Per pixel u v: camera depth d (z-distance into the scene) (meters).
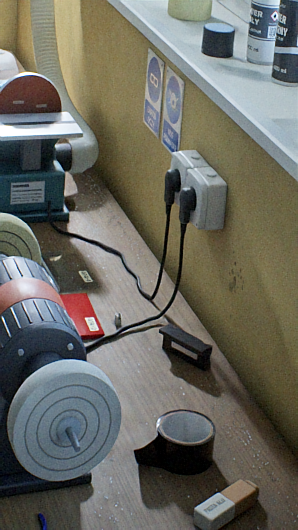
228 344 2.124
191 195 2.099
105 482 1.726
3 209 2.477
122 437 1.833
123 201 2.674
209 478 1.762
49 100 2.503
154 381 1.989
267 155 1.929
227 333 2.126
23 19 3.522
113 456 1.786
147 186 2.510
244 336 2.053
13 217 1.885
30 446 1.490
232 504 1.669
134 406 1.915
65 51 3.088
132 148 2.595
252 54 2.187
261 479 1.773
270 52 2.180
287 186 1.864
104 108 2.781
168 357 2.065
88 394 1.496
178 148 2.315
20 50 3.578
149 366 2.031
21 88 2.471
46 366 1.491
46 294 1.680
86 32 2.895
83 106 2.950
